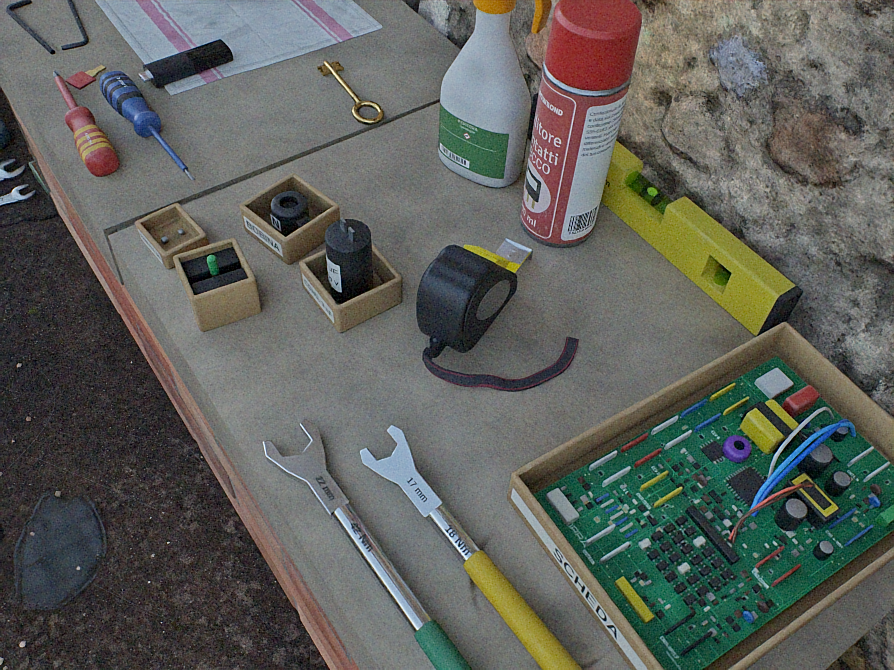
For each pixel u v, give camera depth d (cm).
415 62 87.5
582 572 50.2
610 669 49.9
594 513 54.7
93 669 96.3
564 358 63.9
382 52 88.4
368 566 52.0
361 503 55.9
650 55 70.5
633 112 74.8
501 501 56.4
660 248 71.2
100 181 74.2
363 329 65.1
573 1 58.2
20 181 146.0
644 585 51.8
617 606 50.9
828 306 66.1
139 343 120.3
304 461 56.6
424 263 69.8
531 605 52.1
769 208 67.4
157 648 98.1
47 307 129.0
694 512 54.5
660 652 49.3
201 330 64.0
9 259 134.8
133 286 70.5
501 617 51.5
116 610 100.6
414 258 70.1
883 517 54.5
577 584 51.6
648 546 53.4
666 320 67.0
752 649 50.5
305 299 66.8
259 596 102.3
